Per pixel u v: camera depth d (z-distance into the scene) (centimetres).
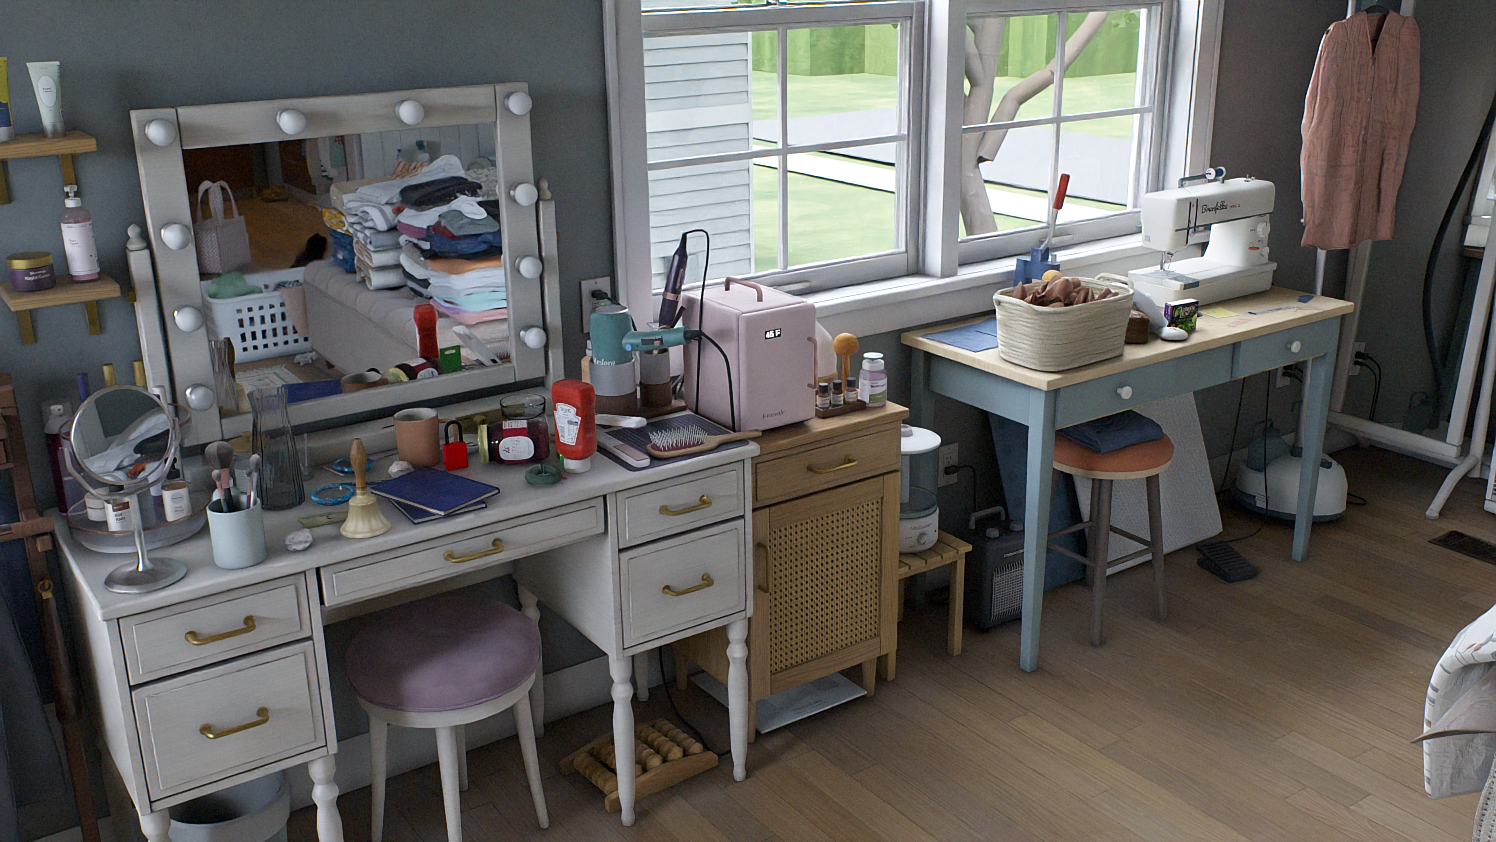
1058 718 317.9
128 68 236.3
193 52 241.4
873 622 316.2
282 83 251.2
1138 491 395.2
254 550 220.3
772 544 292.9
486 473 258.0
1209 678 334.0
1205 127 396.4
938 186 349.4
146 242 239.6
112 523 225.7
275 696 228.7
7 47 225.4
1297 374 456.4
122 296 245.1
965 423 373.9
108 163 238.3
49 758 230.0
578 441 254.6
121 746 223.7
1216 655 344.5
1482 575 385.0
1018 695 327.7
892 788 292.7
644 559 264.2
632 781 278.2
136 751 218.1
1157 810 284.0
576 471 257.4
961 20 337.6
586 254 295.3
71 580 236.8
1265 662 340.9
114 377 230.5
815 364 285.8
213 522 217.7
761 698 301.5
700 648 314.4
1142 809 284.4
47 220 235.2
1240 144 409.3
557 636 316.4
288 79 251.6
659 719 313.6
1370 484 449.5
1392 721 314.7
